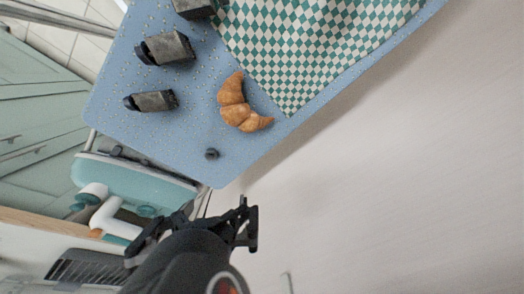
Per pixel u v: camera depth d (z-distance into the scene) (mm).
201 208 904
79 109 745
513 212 166
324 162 419
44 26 791
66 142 616
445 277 171
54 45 838
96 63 907
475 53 310
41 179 505
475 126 236
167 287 54
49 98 678
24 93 616
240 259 413
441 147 250
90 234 239
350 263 239
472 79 283
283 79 263
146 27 204
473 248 170
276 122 313
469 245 173
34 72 701
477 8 380
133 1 190
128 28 203
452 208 199
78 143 645
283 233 366
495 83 253
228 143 329
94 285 706
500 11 330
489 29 322
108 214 262
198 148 328
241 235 147
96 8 774
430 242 194
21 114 573
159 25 205
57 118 652
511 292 141
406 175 260
